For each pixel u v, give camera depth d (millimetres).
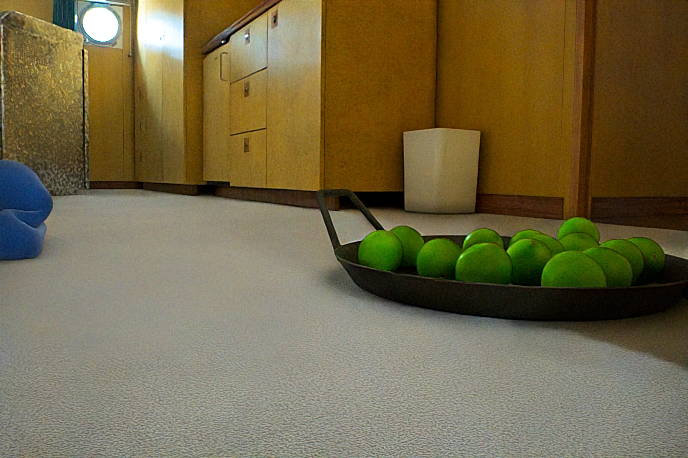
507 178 1848
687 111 2014
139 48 4424
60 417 257
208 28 3221
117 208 1930
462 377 321
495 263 508
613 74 1763
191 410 269
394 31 2028
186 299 515
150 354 354
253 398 286
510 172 1835
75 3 4285
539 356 360
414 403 283
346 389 301
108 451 226
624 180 1838
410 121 2098
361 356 357
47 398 279
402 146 2088
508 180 1844
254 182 2477
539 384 310
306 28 1974
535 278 558
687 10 1967
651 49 1864
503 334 412
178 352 359
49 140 2969
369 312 476
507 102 1836
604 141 1765
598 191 1769
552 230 1296
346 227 1301
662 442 239
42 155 2926
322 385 306
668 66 1926
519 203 1798
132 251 836
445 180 1823
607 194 1795
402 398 289
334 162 1943
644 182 1901
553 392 298
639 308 453
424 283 468
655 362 348
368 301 519
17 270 652
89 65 4495
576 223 708
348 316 461
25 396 280
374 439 243
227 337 395
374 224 780
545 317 447
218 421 258
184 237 1039
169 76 3483
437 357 357
